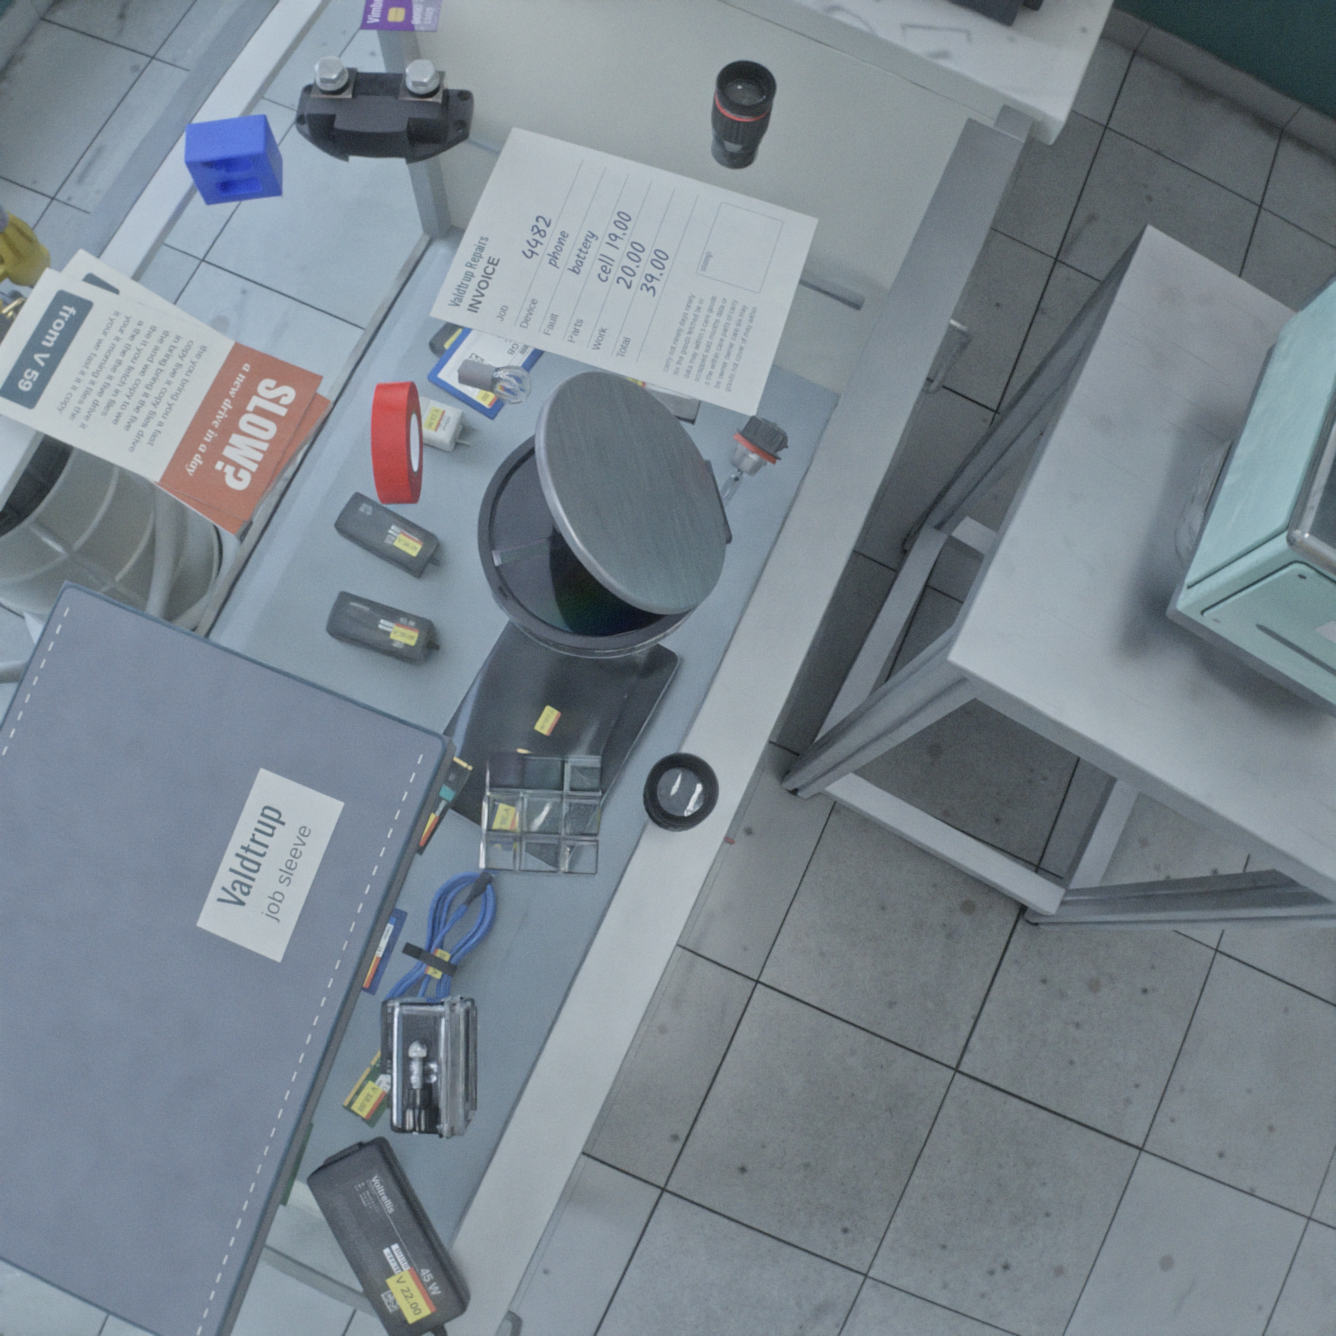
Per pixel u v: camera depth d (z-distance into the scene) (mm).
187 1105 593
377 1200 596
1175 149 1897
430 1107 569
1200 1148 1576
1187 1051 1603
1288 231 1882
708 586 645
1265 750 848
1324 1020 1623
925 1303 1514
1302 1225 1562
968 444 1759
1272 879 999
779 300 740
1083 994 1610
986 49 793
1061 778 1668
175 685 636
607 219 744
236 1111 594
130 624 641
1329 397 668
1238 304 921
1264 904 990
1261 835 835
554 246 738
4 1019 594
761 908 1607
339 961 613
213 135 686
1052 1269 1532
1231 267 1857
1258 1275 1544
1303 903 927
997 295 1813
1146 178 1880
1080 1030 1600
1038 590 860
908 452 1749
